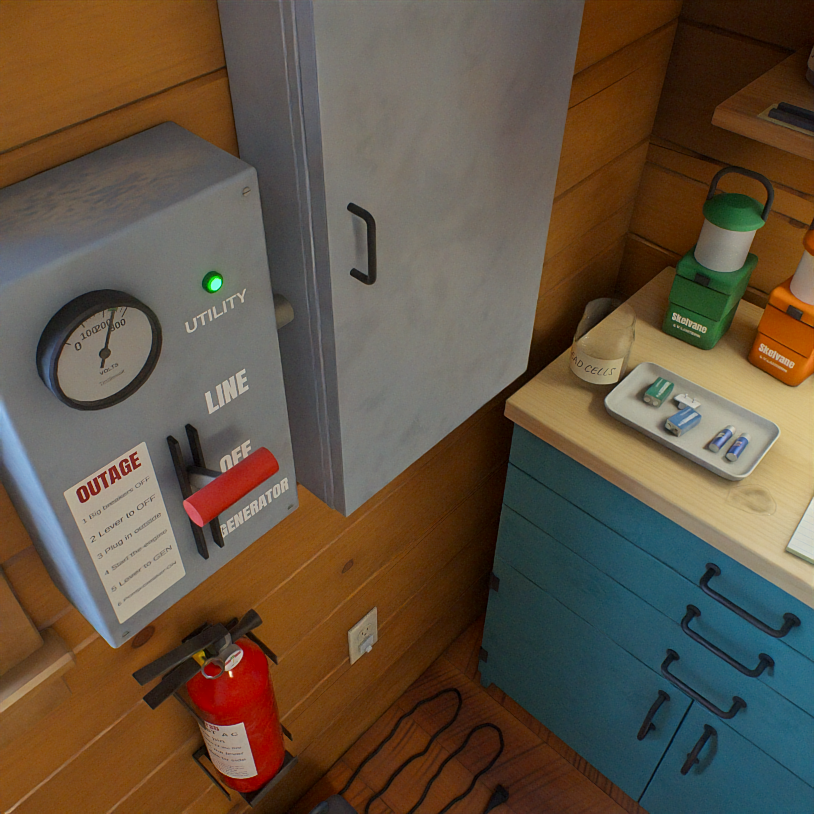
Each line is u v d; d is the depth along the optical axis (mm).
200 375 714
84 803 1134
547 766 1795
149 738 1175
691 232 1451
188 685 1090
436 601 1770
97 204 606
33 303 560
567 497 1294
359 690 1692
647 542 1219
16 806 1024
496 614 1650
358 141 712
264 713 1134
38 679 857
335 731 1706
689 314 1308
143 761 1194
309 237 761
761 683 1212
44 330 576
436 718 1864
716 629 1216
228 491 690
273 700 1163
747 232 1200
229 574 1114
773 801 1342
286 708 1470
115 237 583
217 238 651
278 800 1660
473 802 1743
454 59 752
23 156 624
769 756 1290
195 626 1116
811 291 1182
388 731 1843
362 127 707
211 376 725
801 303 1196
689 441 1193
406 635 1737
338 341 835
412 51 707
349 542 1332
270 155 736
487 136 850
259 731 1148
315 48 628
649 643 1348
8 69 586
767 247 1370
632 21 1179
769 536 1085
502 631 1670
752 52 1230
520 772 1786
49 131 629
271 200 772
